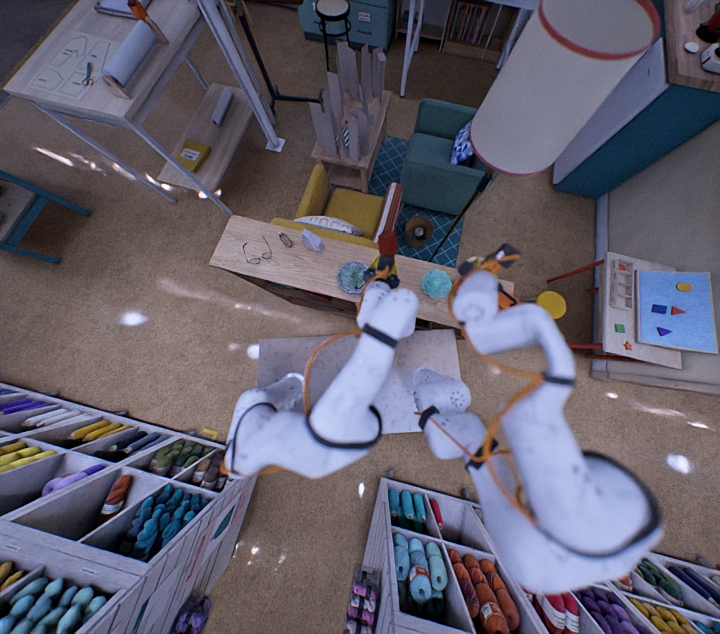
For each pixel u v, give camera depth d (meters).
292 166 2.100
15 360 1.654
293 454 0.302
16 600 0.610
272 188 2.040
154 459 1.243
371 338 0.339
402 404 0.792
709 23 1.241
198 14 1.278
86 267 1.830
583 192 2.063
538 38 0.414
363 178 1.736
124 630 0.669
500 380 1.700
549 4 0.458
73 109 1.110
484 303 0.296
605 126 1.622
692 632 0.923
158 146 1.274
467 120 1.548
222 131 1.817
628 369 1.500
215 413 1.604
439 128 1.647
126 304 1.768
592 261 1.946
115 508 1.019
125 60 1.055
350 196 1.534
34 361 1.656
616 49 0.475
